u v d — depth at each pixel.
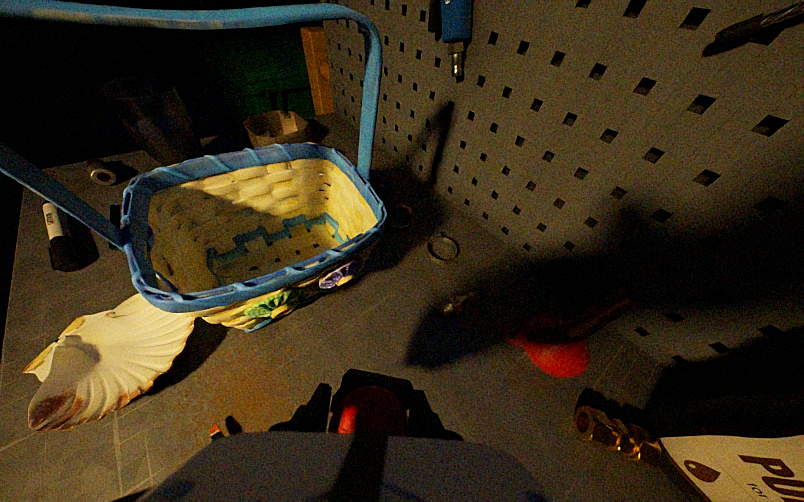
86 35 2.277
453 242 0.358
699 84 0.170
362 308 0.280
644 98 0.193
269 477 0.057
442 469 0.065
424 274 0.317
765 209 0.184
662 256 0.228
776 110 0.153
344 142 0.509
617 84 0.201
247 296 0.163
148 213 0.194
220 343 0.242
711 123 0.174
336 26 0.447
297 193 0.293
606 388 0.249
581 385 0.249
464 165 0.360
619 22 0.186
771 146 0.159
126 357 0.224
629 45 0.187
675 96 0.181
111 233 0.152
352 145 0.504
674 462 0.194
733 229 0.188
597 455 0.213
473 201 0.378
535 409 0.231
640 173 0.215
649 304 0.254
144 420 0.200
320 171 0.291
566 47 0.216
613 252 0.259
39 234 0.301
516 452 0.209
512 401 0.234
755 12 0.144
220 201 0.250
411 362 0.248
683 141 0.187
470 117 0.340
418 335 0.266
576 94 0.225
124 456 0.186
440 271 0.323
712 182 0.186
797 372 0.195
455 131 0.346
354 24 0.408
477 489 0.060
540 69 0.237
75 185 0.359
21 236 0.297
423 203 0.408
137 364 0.221
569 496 0.195
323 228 0.340
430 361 0.250
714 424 0.173
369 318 0.273
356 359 0.245
